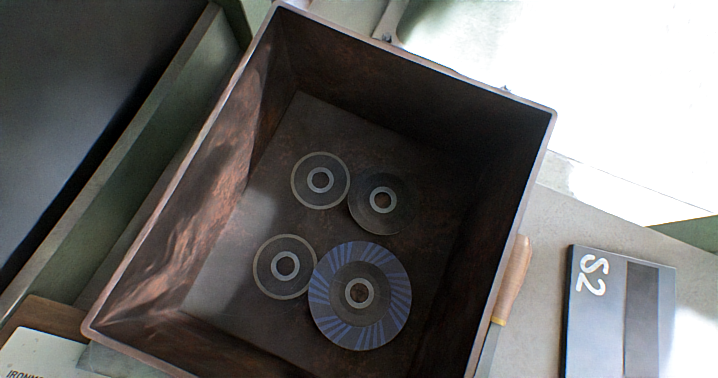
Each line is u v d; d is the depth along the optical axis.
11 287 0.355
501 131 0.376
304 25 0.353
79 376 0.355
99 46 0.363
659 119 0.729
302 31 0.363
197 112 0.470
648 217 0.685
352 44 0.347
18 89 0.317
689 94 0.741
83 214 0.372
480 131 0.391
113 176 0.384
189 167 0.309
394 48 0.334
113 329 0.292
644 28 0.773
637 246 0.446
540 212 0.454
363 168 0.460
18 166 0.344
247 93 0.353
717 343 0.424
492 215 0.353
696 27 0.773
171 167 0.461
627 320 0.417
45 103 0.341
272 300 0.422
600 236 0.448
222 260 0.431
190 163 0.307
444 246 0.439
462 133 0.410
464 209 0.450
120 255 0.436
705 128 0.725
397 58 0.337
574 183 0.698
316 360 0.408
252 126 0.396
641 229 0.451
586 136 0.720
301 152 0.464
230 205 0.432
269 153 0.463
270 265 0.428
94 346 0.354
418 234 0.442
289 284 0.423
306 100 0.481
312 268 0.427
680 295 0.435
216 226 0.418
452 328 0.331
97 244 0.411
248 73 0.339
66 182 0.396
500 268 0.290
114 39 0.375
